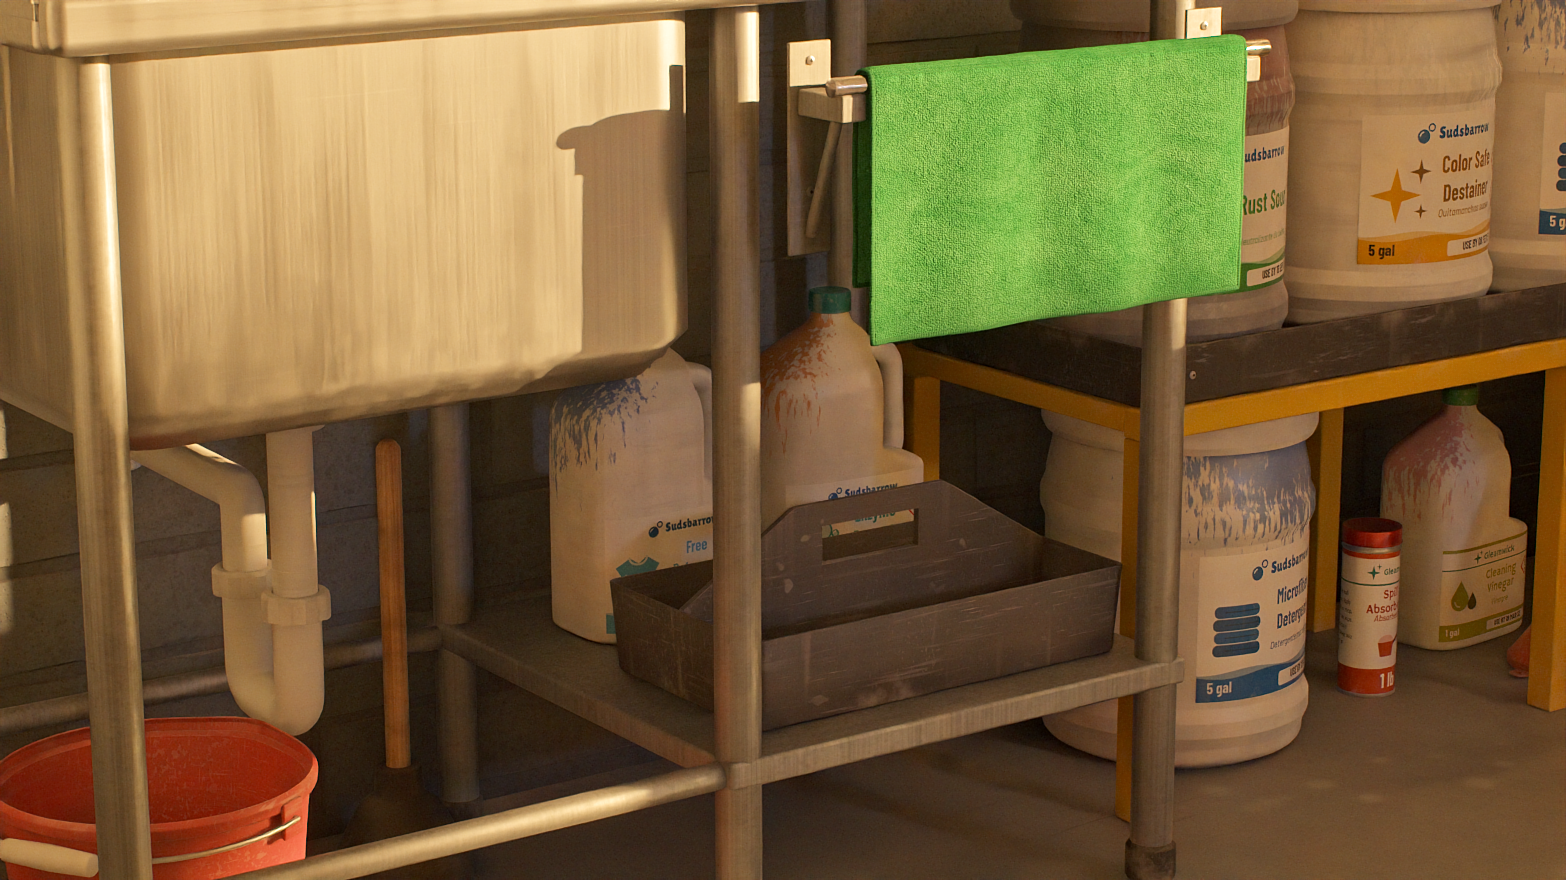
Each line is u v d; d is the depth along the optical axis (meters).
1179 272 2.693
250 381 2.331
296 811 2.495
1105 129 2.609
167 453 2.790
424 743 3.164
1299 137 3.298
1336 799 3.216
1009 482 3.547
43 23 2.155
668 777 2.637
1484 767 3.307
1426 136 3.274
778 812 3.186
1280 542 3.265
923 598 2.953
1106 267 2.634
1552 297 3.356
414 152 2.373
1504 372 3.329
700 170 3.228
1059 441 3.313
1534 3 3.429
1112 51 2.604
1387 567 3.501
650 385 2.958
